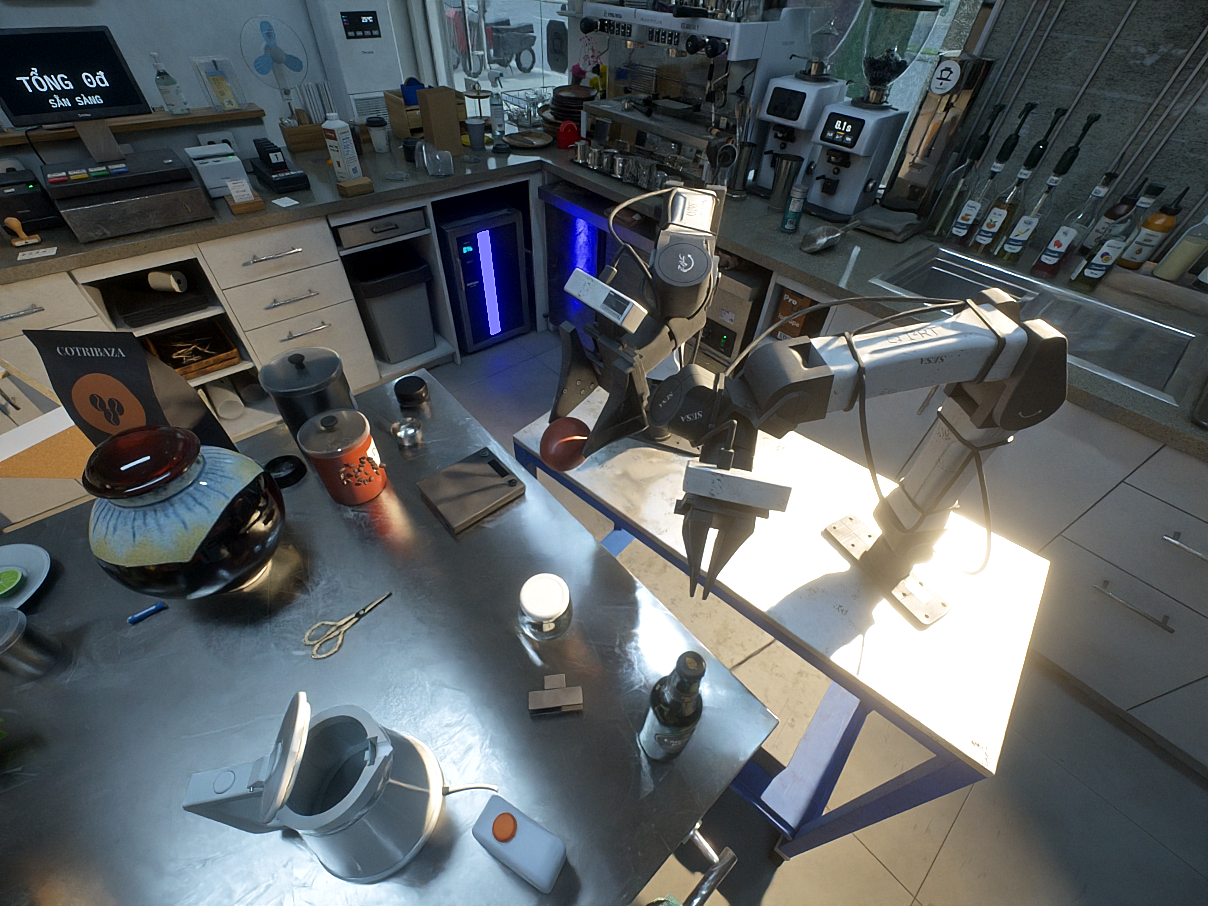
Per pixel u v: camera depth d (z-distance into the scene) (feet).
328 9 11.297
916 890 3.994
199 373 6.233
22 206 4.989
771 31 5.668
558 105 7.905
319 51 12.323
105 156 5.310
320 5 11.225
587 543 2.774
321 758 1.772
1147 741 4.830
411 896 1.727
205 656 2.271
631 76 7.198
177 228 5.320
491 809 1.658
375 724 1.529
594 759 2.038
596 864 1.805
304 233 6.055
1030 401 1.639
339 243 6.522
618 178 6.896
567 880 1.771
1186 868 4.153
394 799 1.596
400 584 2.558
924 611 2.450
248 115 6.662
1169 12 4.380
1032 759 4.685
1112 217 4.938
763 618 2.479
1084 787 4.539
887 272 5.123
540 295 9.047
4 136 5.484
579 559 2.699
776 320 5.899
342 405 2.963
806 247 5.502
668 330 1.791
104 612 2.399
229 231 5.513
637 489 2.981
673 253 1.628
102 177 5.010
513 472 3.028
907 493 2.201
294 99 12.562
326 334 6.906
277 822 1.727
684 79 6.604
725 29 5.462
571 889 1.754
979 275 5.434
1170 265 4.791
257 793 1.440
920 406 4.910
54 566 2.561
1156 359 4.233
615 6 6.378
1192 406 3.745
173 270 6.318
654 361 1.809
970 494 4.923
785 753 3.711
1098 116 4.447
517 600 2.518
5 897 1.689
